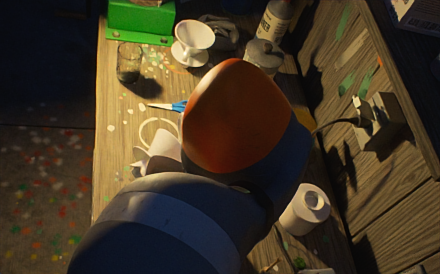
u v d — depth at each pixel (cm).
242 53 138.3
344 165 118.2
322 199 102.5
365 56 110.5
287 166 47.6
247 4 145.5
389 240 99.6
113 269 30.2
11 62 210.0
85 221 179.2
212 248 33.3
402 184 95.9
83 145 198.1
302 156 48.1
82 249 32.4
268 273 96.7
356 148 113.1
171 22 126.3
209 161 47.1
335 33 124.7
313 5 138.5
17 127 192.4
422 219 89.9
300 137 48.9
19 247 165.5
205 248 32.8
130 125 109.5
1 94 198.8
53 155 190.7
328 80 127.7
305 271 86.0
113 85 114.6
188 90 122.2
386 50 71.5
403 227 95.3
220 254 33.8
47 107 202.9
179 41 117.7
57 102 206.1
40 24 228.9
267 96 45.4
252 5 154.1
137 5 120.0
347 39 118.6
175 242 31.6
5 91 200.3
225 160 46.0
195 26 123.3
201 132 44.8
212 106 43.2
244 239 37.5
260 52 121.5
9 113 194.9
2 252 162.7
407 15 73.4
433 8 72.7
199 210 34.2
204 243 32.9
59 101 206.8
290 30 153.8
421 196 90.3
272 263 101.2
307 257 105.1
